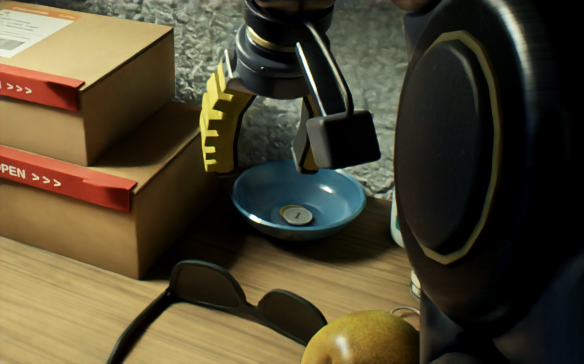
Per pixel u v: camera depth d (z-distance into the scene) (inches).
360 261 28.70
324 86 15.92
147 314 26.36
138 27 32.18
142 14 35.10
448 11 5.12
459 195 4.45
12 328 26.22
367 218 31.01
